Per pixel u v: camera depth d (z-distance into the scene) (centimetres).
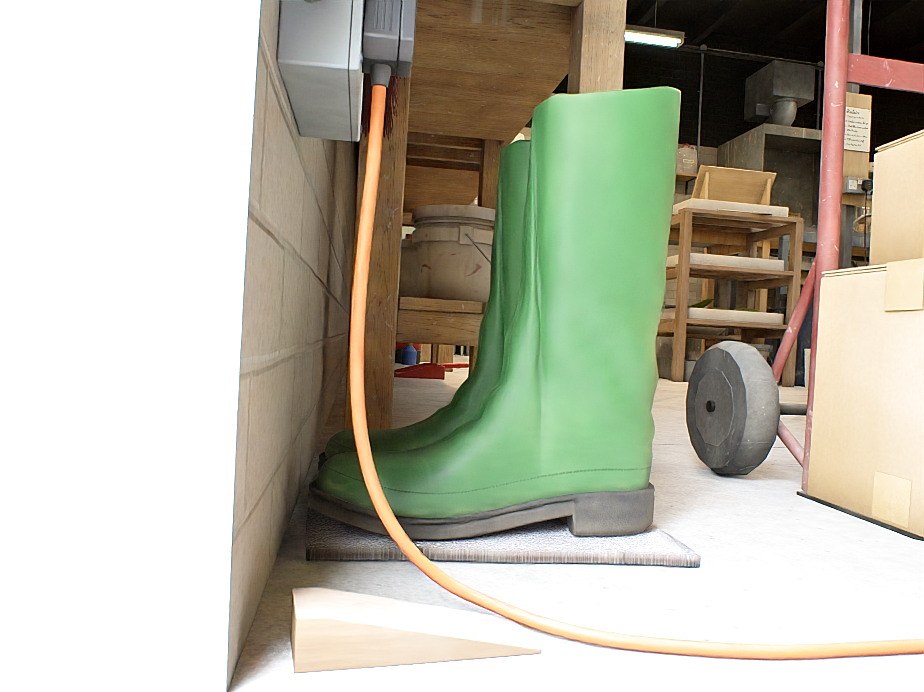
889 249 75.5
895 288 66.6
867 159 371.3
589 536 55.7
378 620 34.4
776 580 49.9
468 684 32.8
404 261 127.8
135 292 29.4
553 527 58.0
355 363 39.3
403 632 34.3
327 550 48.9
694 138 623.1
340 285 159.5
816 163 619.6
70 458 29.2
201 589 30.1
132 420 29.5
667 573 50.5
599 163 54.5
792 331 85.5
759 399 82.7
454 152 205.2
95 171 29.1
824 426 76.2
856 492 70.6
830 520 68.8
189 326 29.8
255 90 30.2
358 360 39.3
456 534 52.1
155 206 29.5
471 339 104.2
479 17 115.0
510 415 54.9
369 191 39.3
